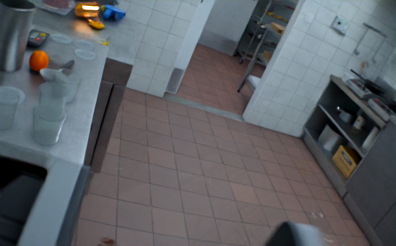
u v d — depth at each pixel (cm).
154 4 285.1
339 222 265.5
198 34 319.1
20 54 90.3
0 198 5.0
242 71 516.0
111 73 144.3
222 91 410.2
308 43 326.9
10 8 80.4
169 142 269.2
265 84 342.4
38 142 71.8
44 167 63.8
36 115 79.5
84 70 110.2
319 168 337.5
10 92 82.4
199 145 283.6
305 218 252.6
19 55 90.1
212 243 194.3
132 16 287.0
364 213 262.1
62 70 100.6
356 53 330.9
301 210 260.1
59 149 73.1
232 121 349.3
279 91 349.2
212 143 294.9
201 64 466.2
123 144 242.4
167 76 321.0
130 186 208.3
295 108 363.1
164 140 268.8
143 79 318.4
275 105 356.9
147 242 176.1
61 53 114.0
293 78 344.1
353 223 272.3
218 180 251.8
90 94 98.8
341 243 241.2
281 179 289.0
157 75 318.8
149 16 289.6
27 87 87.8
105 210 183.0
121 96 150.7
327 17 315.8
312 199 280.5
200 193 230.5
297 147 359.8
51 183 5.3
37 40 110.2
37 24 140.7
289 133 378.7
